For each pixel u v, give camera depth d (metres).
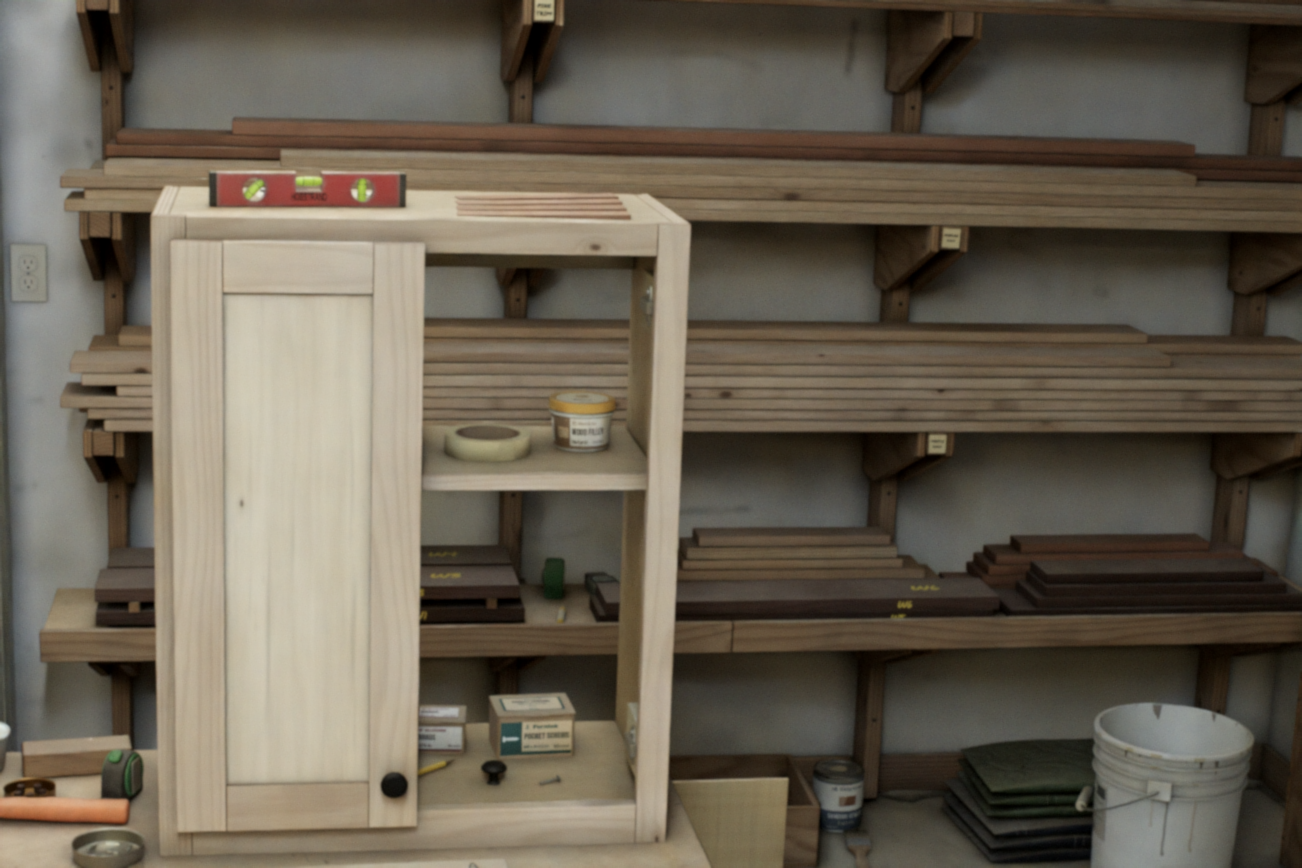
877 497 4.591
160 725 2.552
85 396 3.963
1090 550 4.570
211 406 2.459
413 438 2.505
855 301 4.563
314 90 4.288
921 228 4.212
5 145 4.215
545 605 4.349
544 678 4.637
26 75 4.192
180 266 2.418
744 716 4.731
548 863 2.615
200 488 2.477
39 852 2.584
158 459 2.482
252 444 2.483
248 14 4.235
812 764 4.767
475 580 4.185
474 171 3.992
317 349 2.471
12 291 4.273
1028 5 4.082
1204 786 4.071
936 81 4.315
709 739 4.729
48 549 4.404
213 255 2.422
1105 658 4.840
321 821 2.590
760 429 4.174
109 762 2.724
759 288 4.524
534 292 4.449
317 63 4.277
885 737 4.796
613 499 4.574
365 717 2.577
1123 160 4.349
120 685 4.400
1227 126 4.611
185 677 2.524
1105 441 4.725
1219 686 4.803
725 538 4.427
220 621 2.516
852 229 4.528
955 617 4.311
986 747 4.697
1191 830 4.091
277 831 2.605
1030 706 4.837
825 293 4.549
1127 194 4.207
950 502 4.698
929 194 4.133
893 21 4.400
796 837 4.386
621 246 2.515
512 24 4.110
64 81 4.206
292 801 2.578
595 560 4.597
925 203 4.139
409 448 2.507
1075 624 4.339
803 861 4.400
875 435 4.538
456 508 4.523
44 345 4.312
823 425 4.193
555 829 2.662
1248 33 4.572
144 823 2.683
